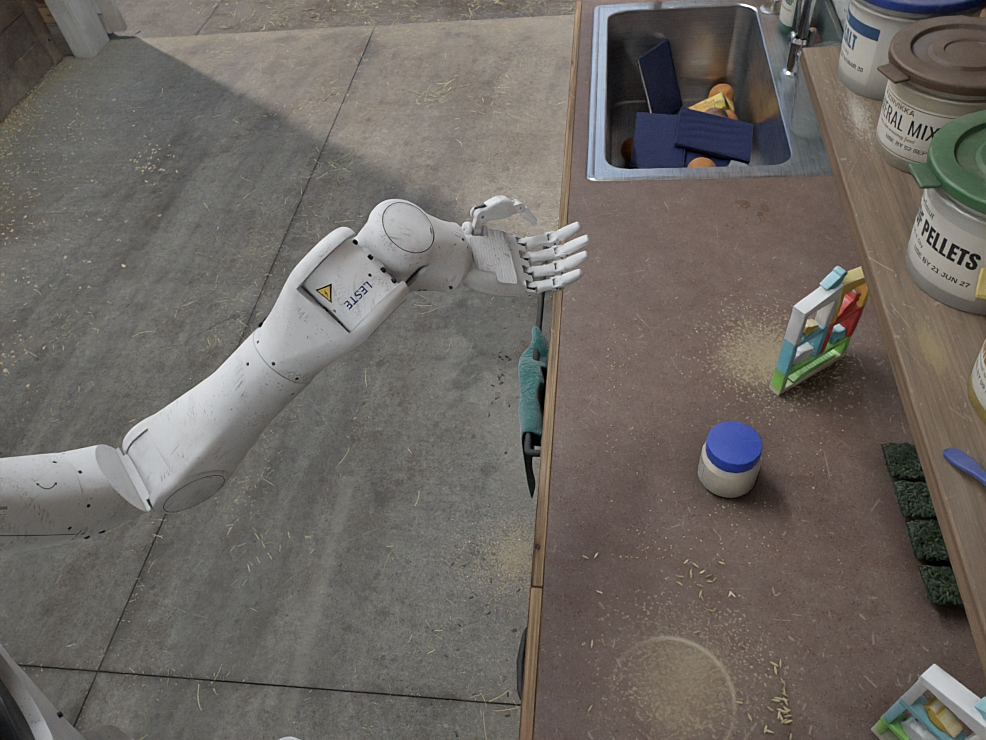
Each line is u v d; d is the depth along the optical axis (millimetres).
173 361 2641
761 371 1204
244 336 2685
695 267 1374
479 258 862
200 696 1874
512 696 1795
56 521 732
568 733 890
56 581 2126
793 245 1384
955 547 630
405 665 1869
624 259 1407
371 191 3169
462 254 822
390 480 2226
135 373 2623
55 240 3179
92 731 768
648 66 2052
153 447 827
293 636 1948
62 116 3869
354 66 3888
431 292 2730
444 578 2007
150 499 826
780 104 1678
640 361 1244
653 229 1453
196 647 1957
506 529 2082
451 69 3762
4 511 687
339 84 3784
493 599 1955
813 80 1094
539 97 3507
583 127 1703
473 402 2382
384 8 4292
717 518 1048
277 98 3758
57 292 2955
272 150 3455
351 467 2271
